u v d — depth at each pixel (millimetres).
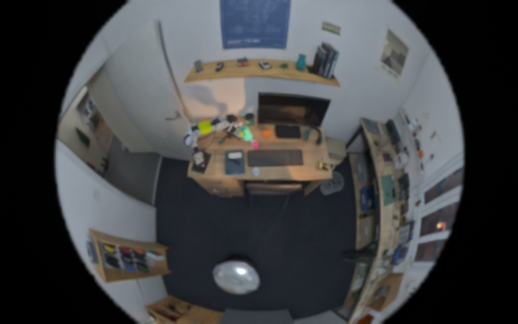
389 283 338
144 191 1794
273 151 1255
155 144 1701
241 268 1059
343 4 269
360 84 956
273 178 1184
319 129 1352
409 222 655
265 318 806
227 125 973
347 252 1353
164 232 1565
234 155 1246
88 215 276
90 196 388
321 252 1523
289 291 1267
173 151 1826
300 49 790
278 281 1358
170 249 1462
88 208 308
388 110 1124
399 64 494
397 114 1116
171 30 514
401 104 945
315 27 585
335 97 1165
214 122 936
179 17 422
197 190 1864
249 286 964
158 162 2015
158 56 572
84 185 317
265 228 1687
